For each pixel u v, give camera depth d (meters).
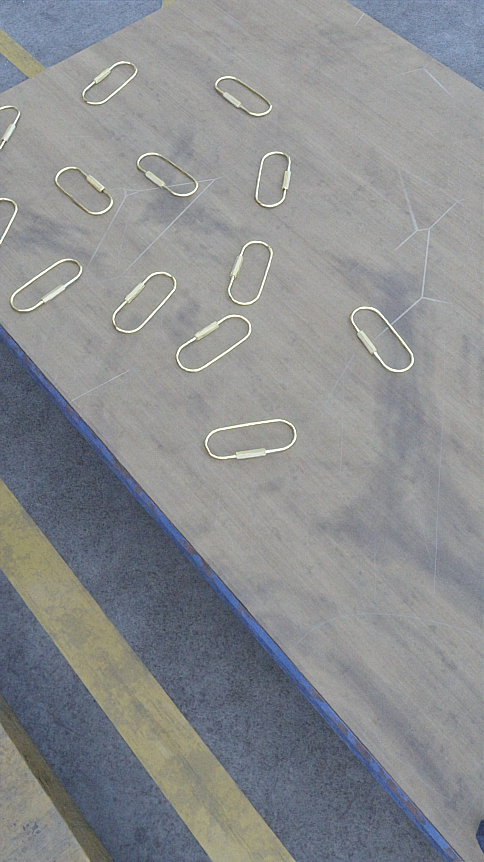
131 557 0.871
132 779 0.762
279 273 0.752
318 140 0.838
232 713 0.789
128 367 0.704
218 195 0.803
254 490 0.643
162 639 0.826
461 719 0.555
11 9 1.351
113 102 0.874
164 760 0.769
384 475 0.647
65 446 0.940
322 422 0.673
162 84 0.887
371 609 0.594
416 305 0.730
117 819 0.746
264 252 0.765
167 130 0.850
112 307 0.737
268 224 0.782
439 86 0.875
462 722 0.554
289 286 0.744
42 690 0.804
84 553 0.874
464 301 0.731
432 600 0.596
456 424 0.669
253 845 0.732
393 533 0.623
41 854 0.636
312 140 0.838
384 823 0.739
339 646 0.581
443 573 0.606
